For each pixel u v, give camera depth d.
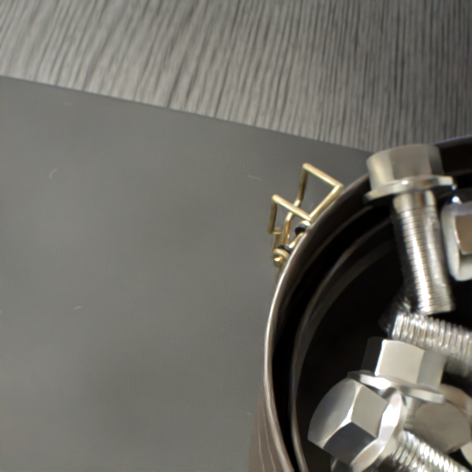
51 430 0.478
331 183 0.436
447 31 0.594
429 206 0.429
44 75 0.569
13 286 0.508
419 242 0.427
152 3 0.594
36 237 0.520
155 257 0.517
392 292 0.503
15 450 0.473
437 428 0.425
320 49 0.583
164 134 0.549
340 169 0.544
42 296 0.506
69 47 0.578
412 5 0.601
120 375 0.490
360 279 0.472
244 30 0.587
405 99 0.570
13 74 0.568
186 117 0.554
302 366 0.453
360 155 0.548
